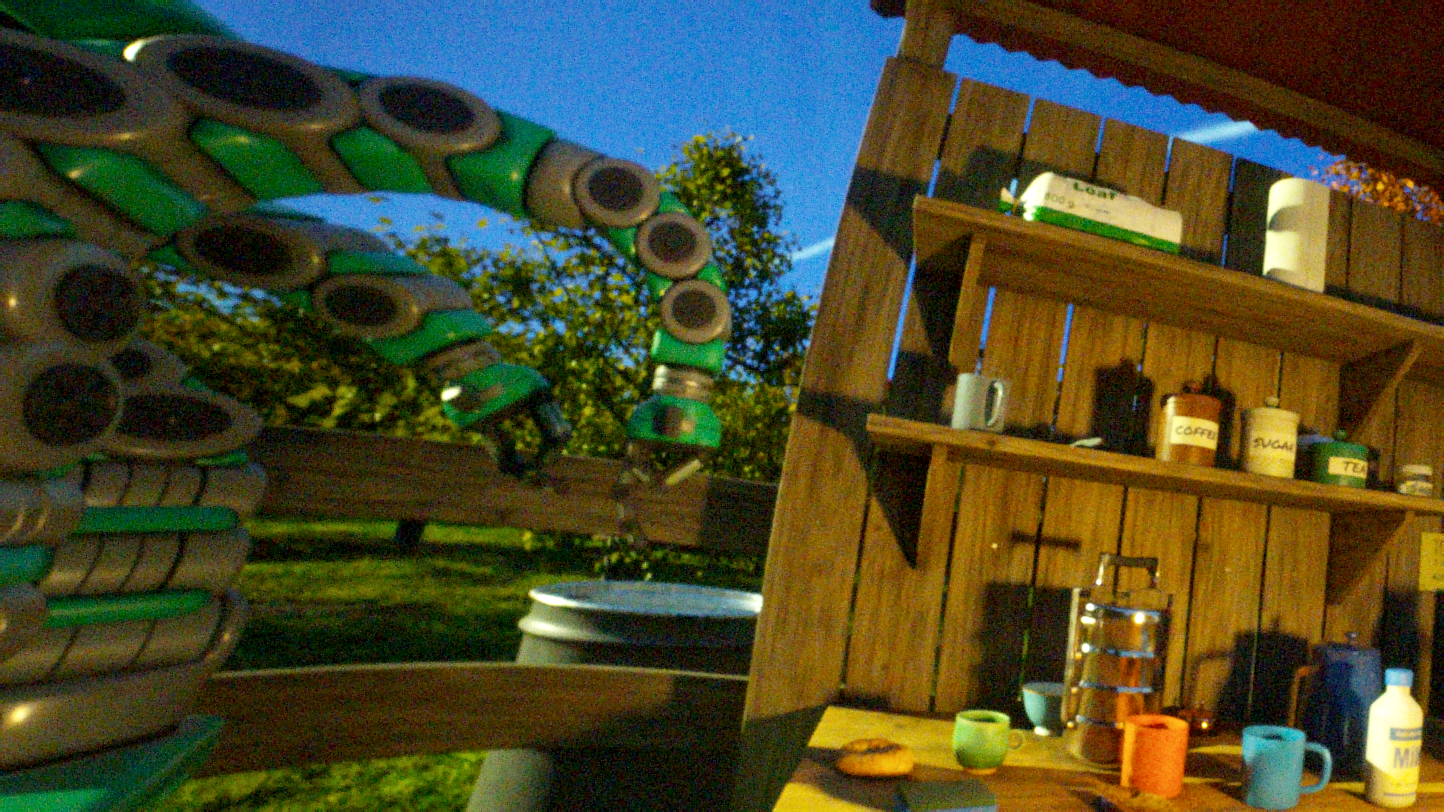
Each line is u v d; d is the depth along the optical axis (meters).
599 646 1.489
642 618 1.538
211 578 0.712
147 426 0.712
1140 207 1.173
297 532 8.910
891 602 1.133
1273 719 1.380
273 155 0.533
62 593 0.658
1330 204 1.631
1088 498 1.300
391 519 11.268
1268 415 1.165
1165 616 1.004
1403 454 1.608
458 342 0.711
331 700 1.006
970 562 1.197
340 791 2.197
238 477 0.742
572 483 1.163
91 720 0.651
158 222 0.518
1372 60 1.666
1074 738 0.946
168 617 0.694
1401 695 0.918
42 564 0.474
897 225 1.227
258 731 0.980
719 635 1.656
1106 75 1.729
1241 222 1.525
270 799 2.111
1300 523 1.472
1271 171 1.578
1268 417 1.167
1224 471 1.106
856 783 0.743
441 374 0.702
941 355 1.230
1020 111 1.356
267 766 0.978
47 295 0.456
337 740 1.003
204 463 0.731
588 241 5.026
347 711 1.011
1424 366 1.524
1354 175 10.663
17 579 0.462
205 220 0.619
